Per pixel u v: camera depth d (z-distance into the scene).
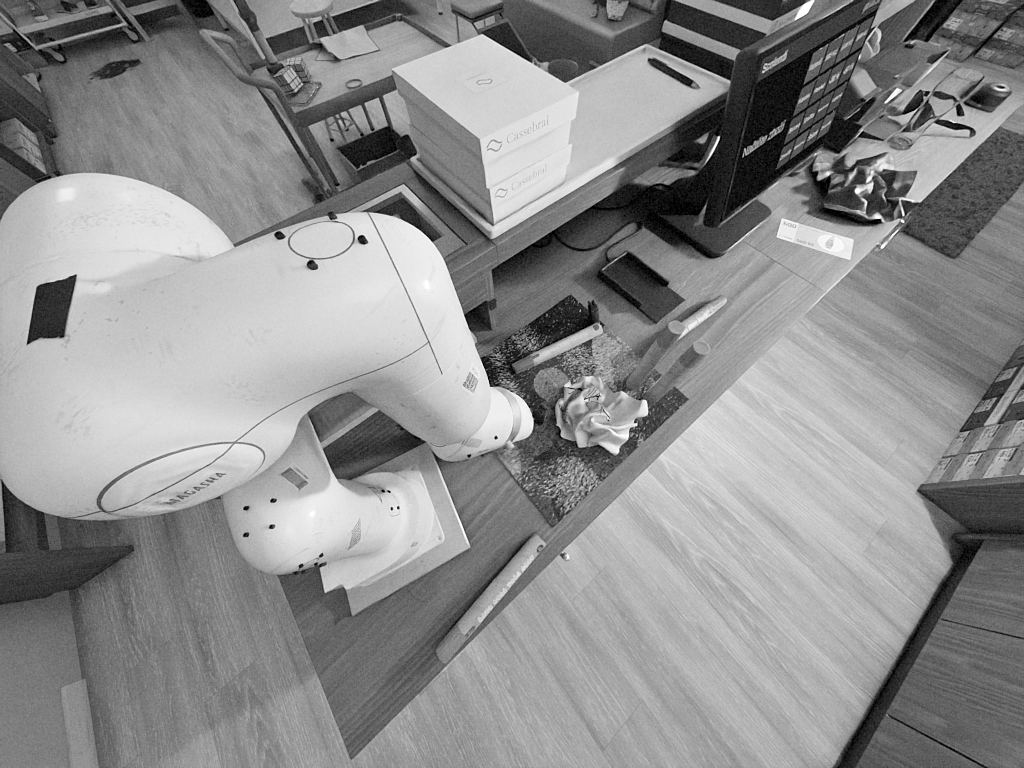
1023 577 1.002
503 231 0.472
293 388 0.121
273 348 0.108
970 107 0.950
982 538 1.174
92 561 1.212
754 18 0.562
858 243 0.738
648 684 1.095
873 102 0.782
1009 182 2.080
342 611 0.463
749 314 0.663
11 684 1.013
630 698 1.081
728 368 0.612
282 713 1.088
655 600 1.194
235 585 1.249
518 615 1.185
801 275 0.703
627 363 0.620
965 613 1.033
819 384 1.543
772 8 0.541
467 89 0.402
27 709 1.009
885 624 1.150
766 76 0.459
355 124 2.444
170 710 1.100
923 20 2.872
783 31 0.450
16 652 1.060
